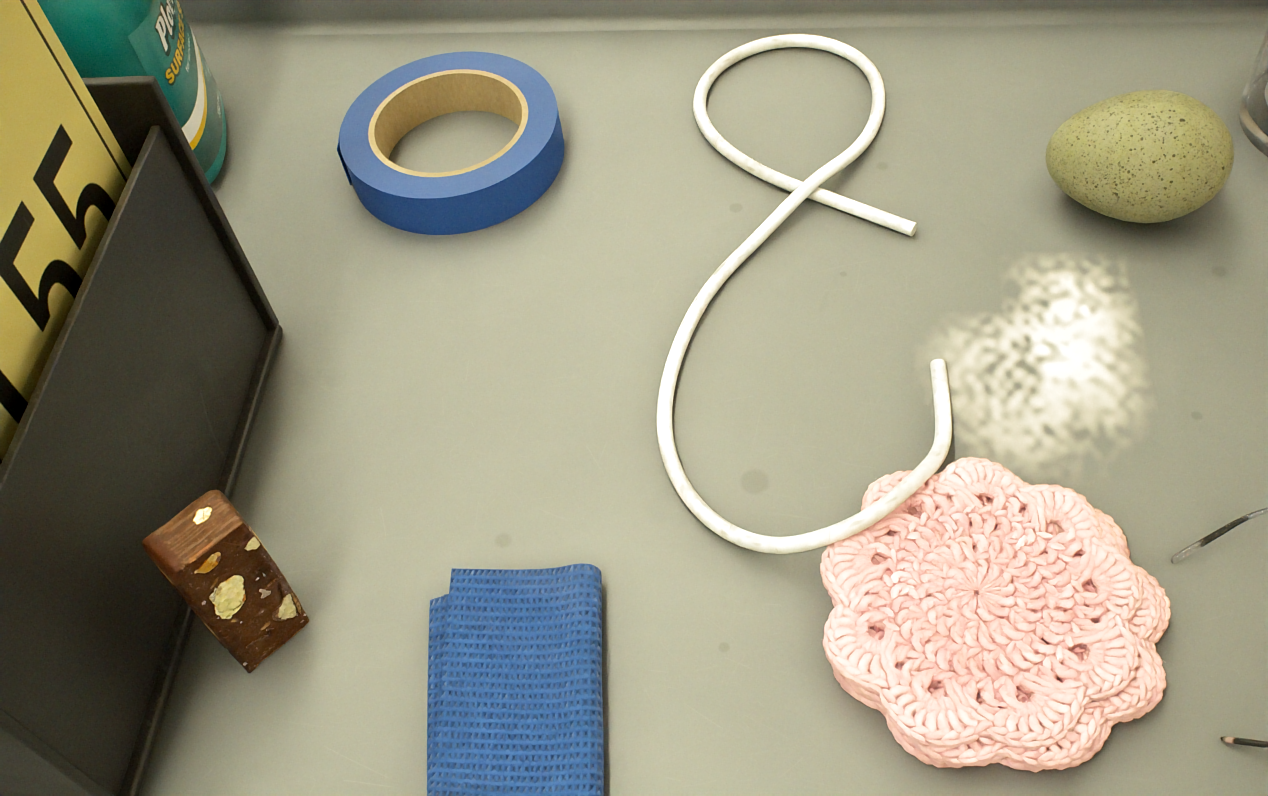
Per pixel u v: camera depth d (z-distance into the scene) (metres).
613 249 0.596
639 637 0.474
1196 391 0.516
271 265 0.612
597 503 0.512
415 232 0.616
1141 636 0.440
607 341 0.563
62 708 0.415
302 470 0.536
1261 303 0.540
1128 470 0.497
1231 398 0.512
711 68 0.659
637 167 0.629
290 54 0.713
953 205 0.592
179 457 0.494
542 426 0.538
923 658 0.439
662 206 0.611
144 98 0.469
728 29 0.688
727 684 0.459
